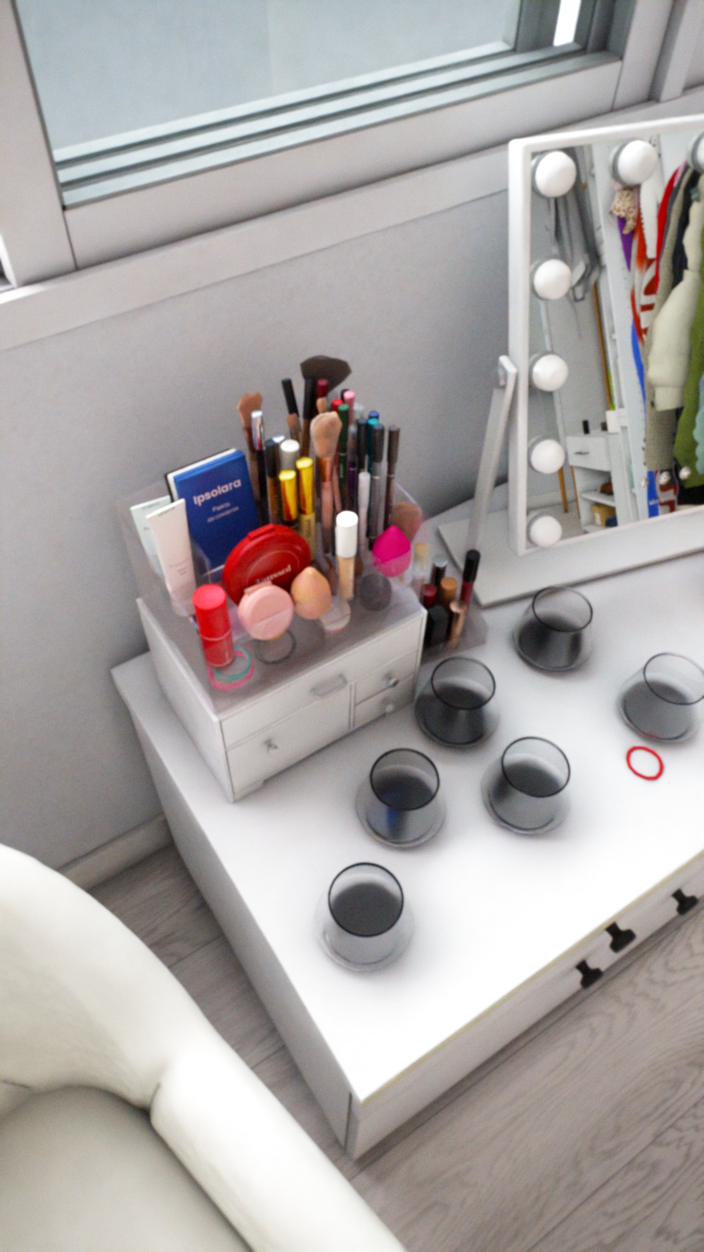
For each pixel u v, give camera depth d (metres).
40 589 0.919
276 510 0.794
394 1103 0.969
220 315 0.810
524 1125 1.220
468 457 1.196
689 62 0.919
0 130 0.615
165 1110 0.699
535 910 0.860
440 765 0.957
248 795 0.930
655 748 0.975
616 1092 1.248
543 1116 1.228
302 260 0.819
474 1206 1.161
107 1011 0.678
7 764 1.091
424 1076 0.952
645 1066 1.270
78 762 1.173
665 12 0.875
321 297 0.862
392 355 0.975
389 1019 0.796
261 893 0.865
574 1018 1.308
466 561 0.985
